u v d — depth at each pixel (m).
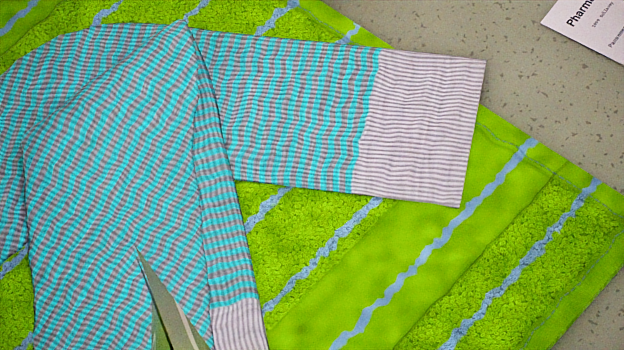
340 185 0.599
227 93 0.629
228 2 0.659
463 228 0.585
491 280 0.572
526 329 0.559
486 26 0.639
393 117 0.612
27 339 0.585
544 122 0.610
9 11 0.674
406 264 0.580
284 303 0.578
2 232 0.608
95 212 0.603
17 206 0.613
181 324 0.318
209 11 0.658
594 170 0.595
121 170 0.608
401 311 0.570
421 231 0.587
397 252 0.583
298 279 0.583
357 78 0.624
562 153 0.601
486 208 0.588
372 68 0.626
